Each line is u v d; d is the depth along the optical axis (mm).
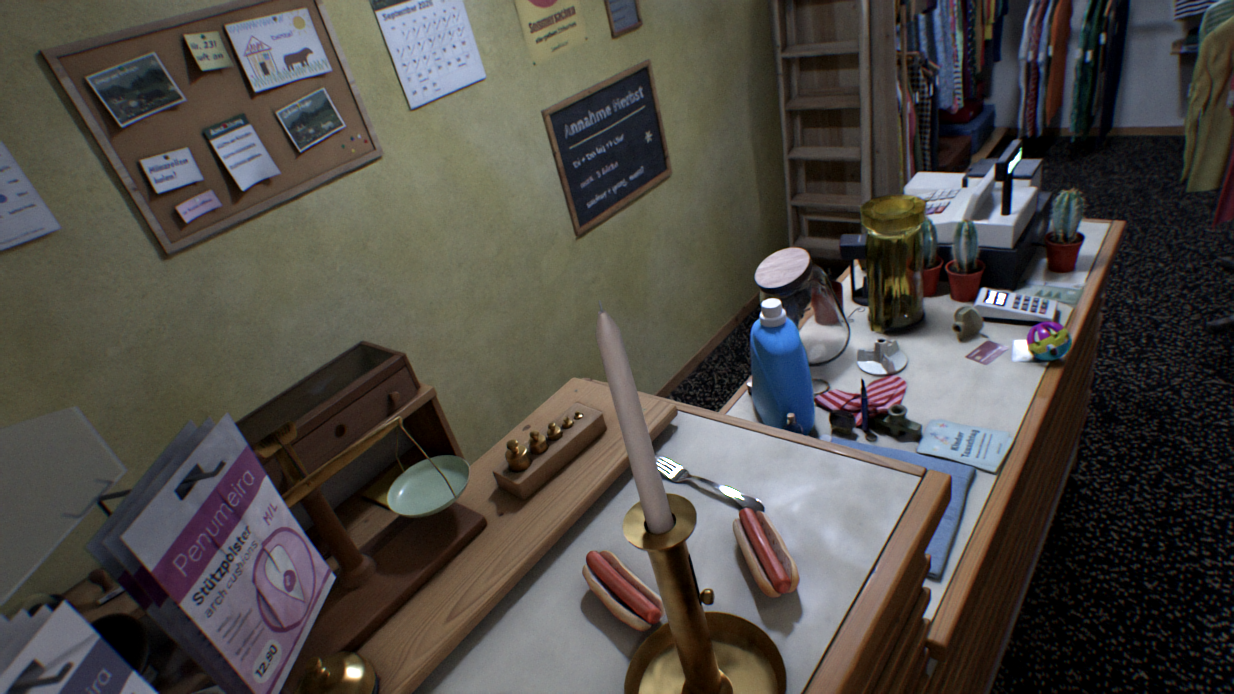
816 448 978
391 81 1978
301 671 784
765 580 770
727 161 3358
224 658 466
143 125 1539
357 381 1842
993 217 1760
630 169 2823
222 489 472
